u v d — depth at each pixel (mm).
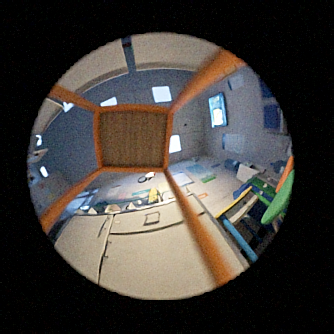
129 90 1476
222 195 923
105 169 361
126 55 771
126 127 328
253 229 294
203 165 1982
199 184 1335
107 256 182
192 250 204
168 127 339
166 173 361
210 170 1656
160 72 1329
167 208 481
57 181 1512
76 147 1726
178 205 197
